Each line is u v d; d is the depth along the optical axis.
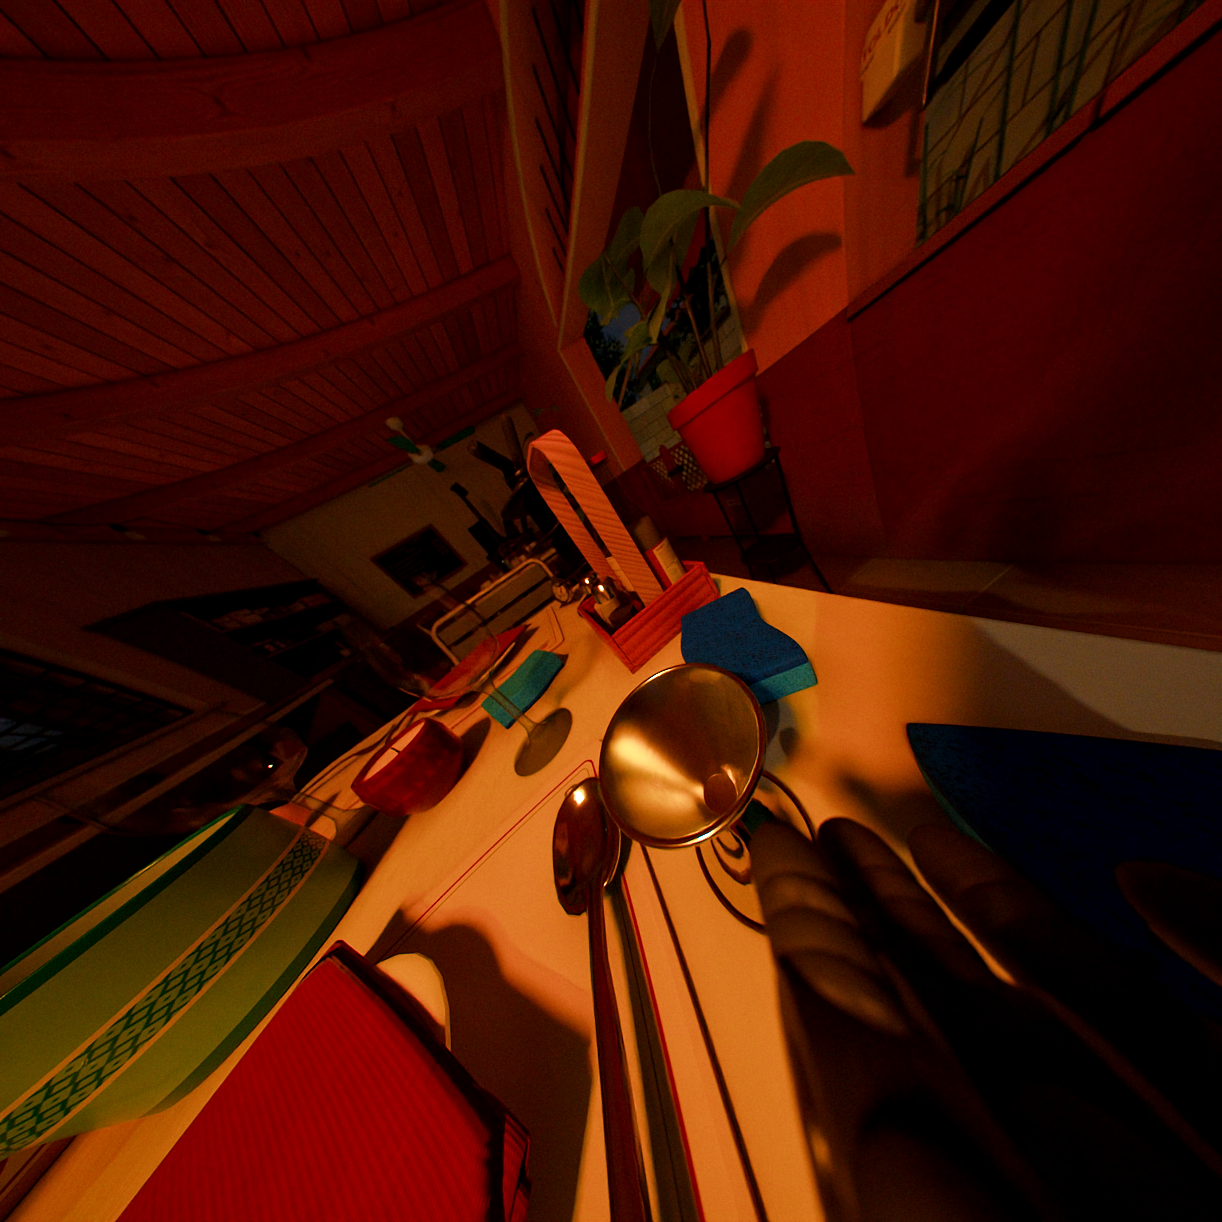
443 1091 0.106
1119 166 0.598
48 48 1.085
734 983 0.103
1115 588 0.775
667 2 0.724
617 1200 0.083
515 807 0.216
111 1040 0.183
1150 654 0.120
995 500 0.871
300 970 0.217
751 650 0.177
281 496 2.972
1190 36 0.544
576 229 1.481
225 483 2.382
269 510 3.056
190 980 0.193
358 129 1.275
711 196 0.646
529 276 2.033
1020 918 0.051
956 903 0.056
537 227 1.762
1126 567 0.803
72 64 1.100
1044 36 1.883
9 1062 0.172
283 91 1.195
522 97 1.441
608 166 1.360
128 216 1.303
